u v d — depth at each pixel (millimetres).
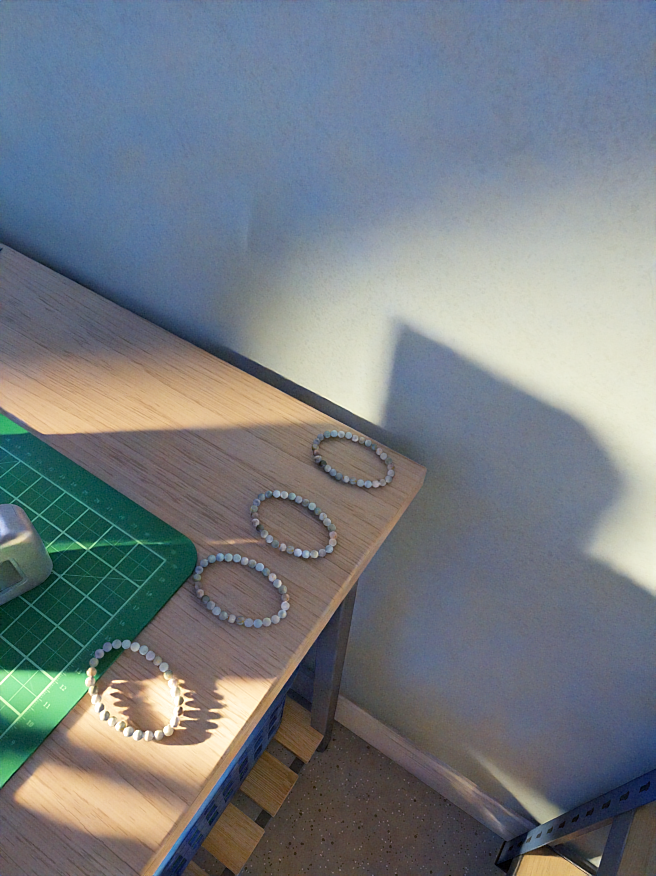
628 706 622
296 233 460
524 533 537
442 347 452
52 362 575
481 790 1026
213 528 475
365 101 363
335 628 704
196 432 531
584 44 285
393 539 667
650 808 637
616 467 434
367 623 851
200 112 436
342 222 429
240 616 428
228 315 572
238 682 406
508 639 668
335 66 359
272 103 399
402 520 633
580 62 291
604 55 284
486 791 1024
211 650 418
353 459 520
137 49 432
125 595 437
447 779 1057
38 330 600
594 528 485
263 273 508
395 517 495
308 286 489
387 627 823
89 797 363
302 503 487
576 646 605
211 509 485
